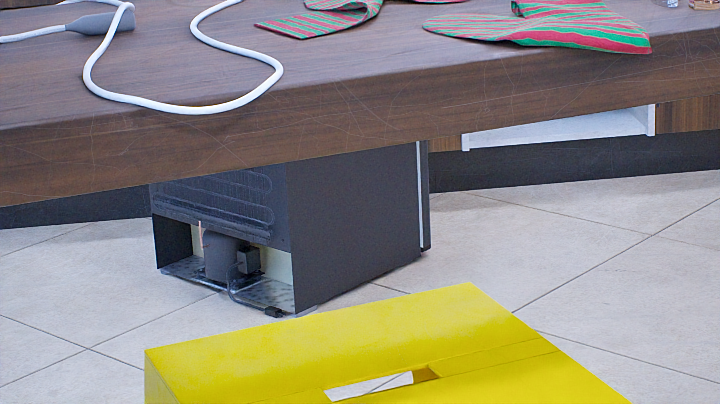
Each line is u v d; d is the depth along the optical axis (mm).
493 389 1136
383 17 1099
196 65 990
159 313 3264
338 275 3269
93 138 898
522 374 1158
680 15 1056
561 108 1003
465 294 1312
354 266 3303
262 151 938
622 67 1010
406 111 964
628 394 2793
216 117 921
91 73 983
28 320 3264
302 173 3124
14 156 884
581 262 3419
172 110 897
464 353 1199
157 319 3234
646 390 2805
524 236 3593
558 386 1136
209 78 955
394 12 1113
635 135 3929
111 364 3031
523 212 3751
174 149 917
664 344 2988
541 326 3099
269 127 934
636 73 1015
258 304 3284
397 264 3413
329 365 1190
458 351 1203
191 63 995
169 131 913
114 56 1025
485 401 1119
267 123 933
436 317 1268
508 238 3585
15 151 884
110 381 2957
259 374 1181
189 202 3299
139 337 3149
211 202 3275
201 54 1018
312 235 3182
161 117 908
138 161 911
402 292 3312
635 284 3283
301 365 1193
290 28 1069
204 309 3272
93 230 3786
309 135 945
